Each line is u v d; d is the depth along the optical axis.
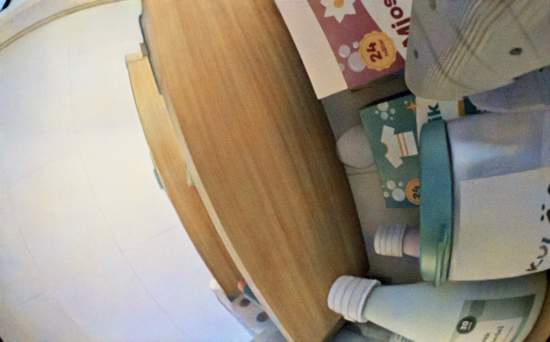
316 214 0.292
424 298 0.108
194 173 0.203
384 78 0.183
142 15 0.223
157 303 0.817
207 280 1.036
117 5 0.794
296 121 0.291
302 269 0.262
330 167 0.328
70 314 0.437
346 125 0.323
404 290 0.133
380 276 0.370
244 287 0.373
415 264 0.297
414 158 0.182
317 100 0.332
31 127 0.479
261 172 0.242
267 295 0.220
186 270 0.974
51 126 0.578
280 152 0.264
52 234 0.520
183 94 0.192
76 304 0.495
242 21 0.254
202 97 0.206
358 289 0.169
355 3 0.147
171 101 0.184
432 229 0.067
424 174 0.075
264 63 0.269
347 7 0.155
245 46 0.251
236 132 0.228
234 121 0.228
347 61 0.183
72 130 0.671
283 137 0.271
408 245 0.221
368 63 0.168
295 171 0.277
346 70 0.188
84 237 0.651
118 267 0.738
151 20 0.169
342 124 0.328
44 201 0.519
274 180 0.252
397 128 0.185
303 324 0.249
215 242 0.515
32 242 0.408
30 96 0.456
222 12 0.233
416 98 0.157
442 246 0.054
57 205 0.574
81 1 0.547
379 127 0.200
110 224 0.763
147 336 0.706
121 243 0.781
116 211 0.796
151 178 0.944
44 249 0.459
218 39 0.225
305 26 0.196
